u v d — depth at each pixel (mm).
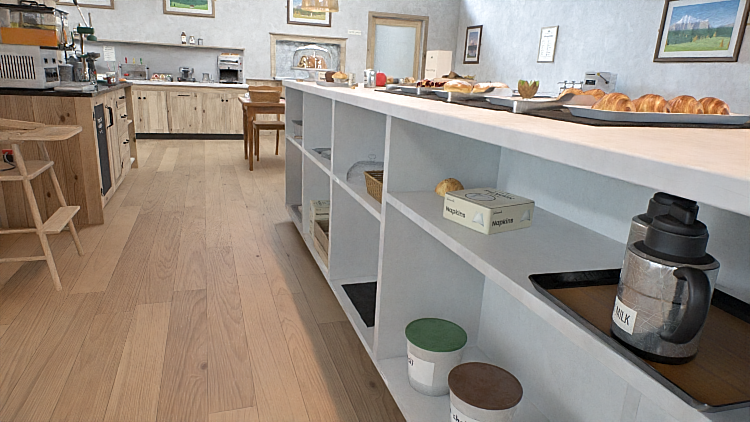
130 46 7243
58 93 3106
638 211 1148
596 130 916
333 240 2356
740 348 725
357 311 2039
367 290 2230
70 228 2767
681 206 665
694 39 4578
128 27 7178
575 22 6040
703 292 597
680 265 636
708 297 597
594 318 794
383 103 1516
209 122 7288
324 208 2857
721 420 572
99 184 3334
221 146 6859
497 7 7616
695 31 4565
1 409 1585
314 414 1638
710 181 538
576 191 1339
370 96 1737
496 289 1738
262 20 7731
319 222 2810
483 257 1050
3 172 2307
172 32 7378
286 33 7853
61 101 3127
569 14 6133
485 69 8015
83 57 4458
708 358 693
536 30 6751
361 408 1679
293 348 2016
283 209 3979
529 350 1570
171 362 1880
